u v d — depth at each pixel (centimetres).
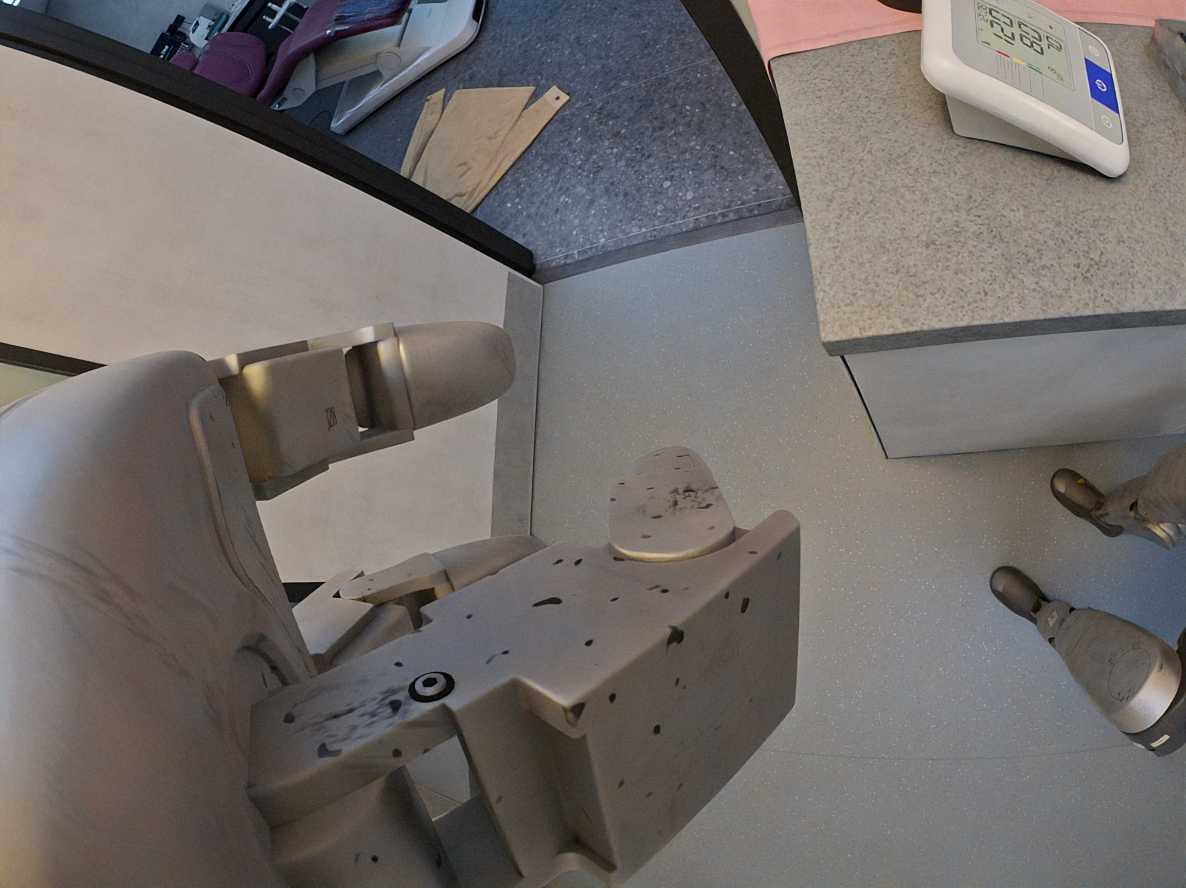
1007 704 82.6
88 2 193.6
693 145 140.8
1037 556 84.8
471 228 142.3
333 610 10.8
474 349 12.2
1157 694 25.9
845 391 112.4
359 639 10.0
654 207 145.3
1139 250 18.0
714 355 130.7
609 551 6.4
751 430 123.4
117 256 62.5
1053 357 32.6
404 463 117.2
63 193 51.6
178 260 72.6
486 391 12.6
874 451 107.5
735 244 130.8
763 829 105.9
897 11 26.2
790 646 5.8
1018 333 24.0
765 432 121.5
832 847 96.0
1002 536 89.8
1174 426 55.7
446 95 215.0
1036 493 86.7
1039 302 21.7
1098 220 19.5
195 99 72.8
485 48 206.4
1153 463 71.1
